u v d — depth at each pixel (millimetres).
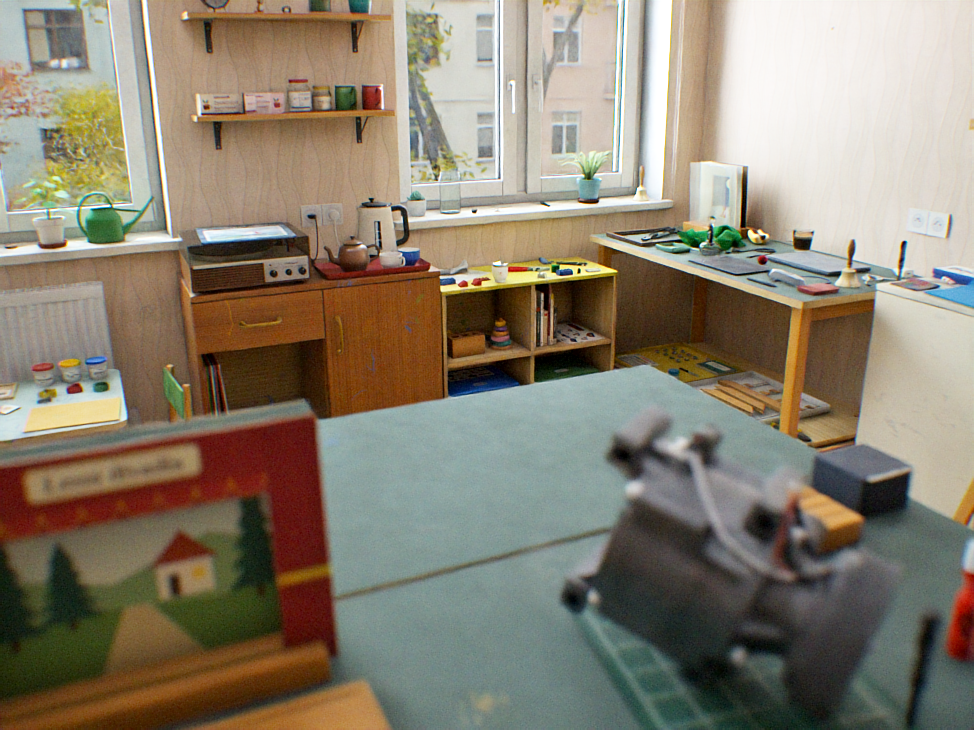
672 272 4233
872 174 3224
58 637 956
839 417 3283
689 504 962
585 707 994
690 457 1001
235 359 3415
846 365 3473
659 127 4017
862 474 1395
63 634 958
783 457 1635
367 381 3233
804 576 913
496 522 1408
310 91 3263
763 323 3884
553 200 4070
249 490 970
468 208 3846
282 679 1012
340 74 3292
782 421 2936
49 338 3030
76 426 2566
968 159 2855
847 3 3210
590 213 3887
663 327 4307
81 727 922
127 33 3099
